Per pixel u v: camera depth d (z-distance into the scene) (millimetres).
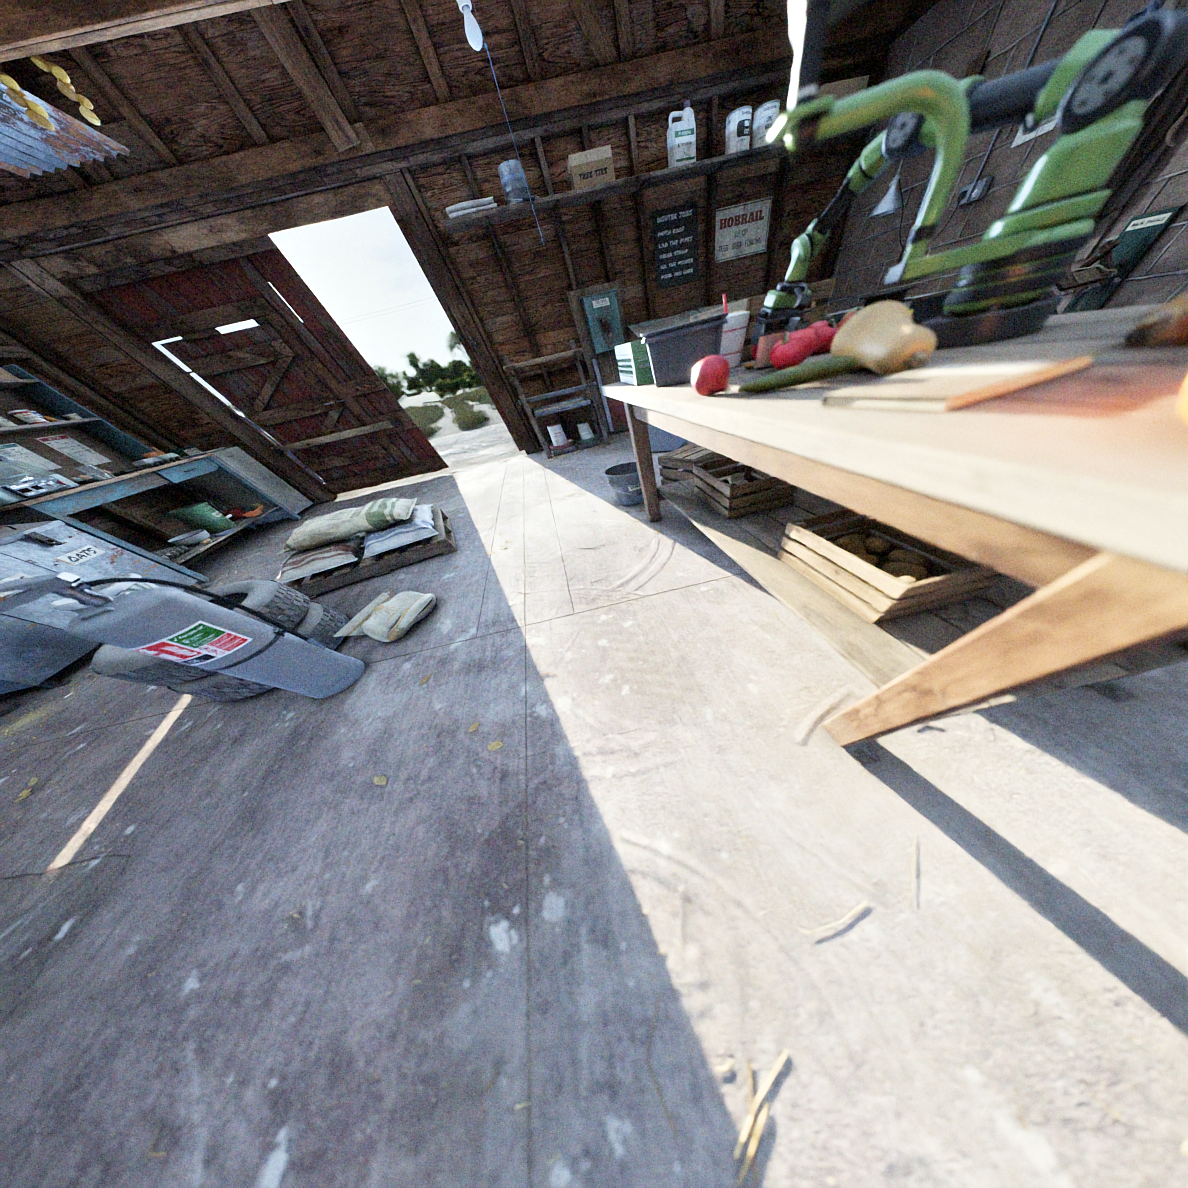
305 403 2972
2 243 1953
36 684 1461
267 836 771
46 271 2069
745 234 2621
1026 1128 356
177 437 2946
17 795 1024
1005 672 304
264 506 3152
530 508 2240
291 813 805
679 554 1415
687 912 538
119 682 1445
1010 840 534
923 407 310
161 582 749
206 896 693
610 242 2508
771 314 755
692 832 623
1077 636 244
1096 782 571
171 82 1710
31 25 1087
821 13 319
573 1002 485
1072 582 234
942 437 254
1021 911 474
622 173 2251
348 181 2018
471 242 2369
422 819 735
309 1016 525
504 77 1882
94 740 1165
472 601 1428
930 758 645
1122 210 1522
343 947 585
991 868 513
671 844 614
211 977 586
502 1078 444
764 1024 439
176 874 741
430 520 1922
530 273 2560
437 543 1822
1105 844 511
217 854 759
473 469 3592
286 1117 452
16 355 2237
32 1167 459
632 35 1857
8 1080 531
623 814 668
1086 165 386
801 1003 447
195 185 1918
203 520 2570
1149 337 334
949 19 1763
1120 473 173
